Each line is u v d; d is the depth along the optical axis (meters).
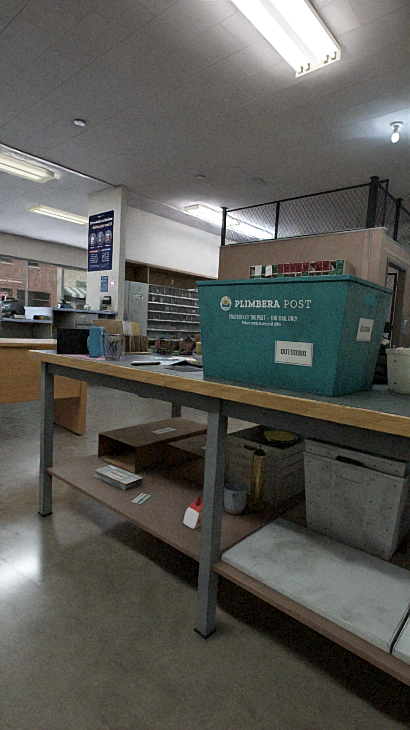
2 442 2.941
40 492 1.883
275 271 5.712
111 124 4.153
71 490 2.183
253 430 1.907
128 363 1.465
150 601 1.345
